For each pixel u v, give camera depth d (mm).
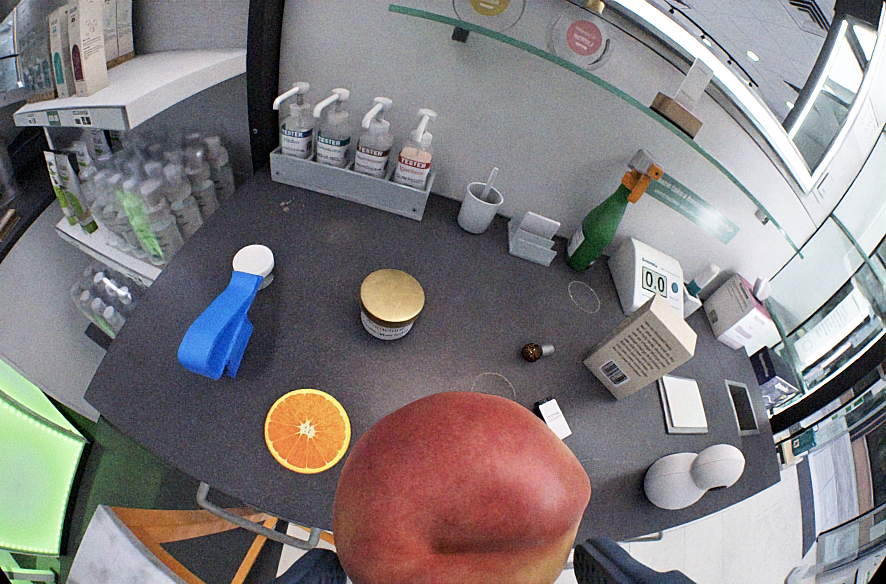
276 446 204
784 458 903
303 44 331
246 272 273
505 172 459
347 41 329
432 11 292
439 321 341
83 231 338
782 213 361
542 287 428
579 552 62
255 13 257
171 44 297
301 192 419
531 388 315
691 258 507
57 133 410
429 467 59
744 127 290
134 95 171
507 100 373
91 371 570
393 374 285
